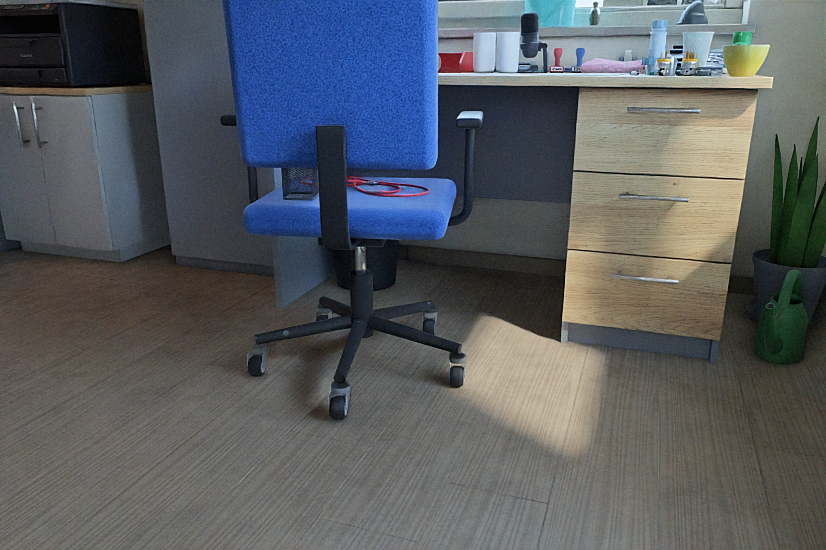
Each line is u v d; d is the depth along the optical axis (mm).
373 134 1362
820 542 1130
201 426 1489
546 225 2520
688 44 1773
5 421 1509
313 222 1474
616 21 2409
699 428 1482
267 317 2126
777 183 2009
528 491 1263
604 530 1158
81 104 2470
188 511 1207
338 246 1441
